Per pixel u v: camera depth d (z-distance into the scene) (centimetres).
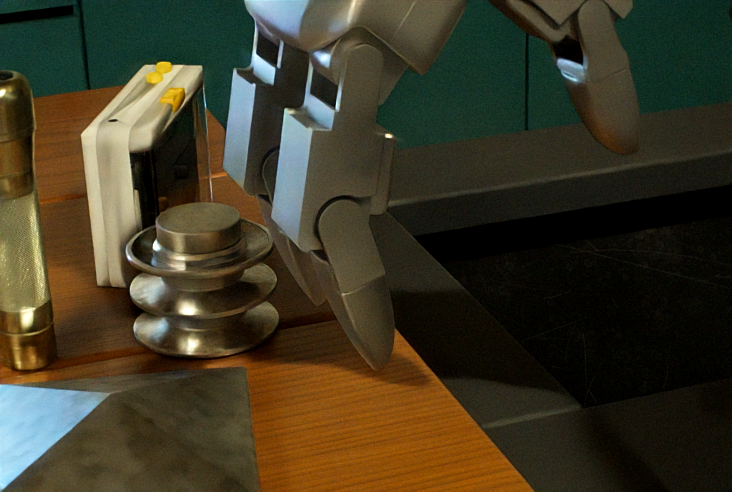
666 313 121.2
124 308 72.7
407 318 88.8
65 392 60.8
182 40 250.4
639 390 123.0
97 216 72.7
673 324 121.8
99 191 72.1
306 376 65.9
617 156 111.2
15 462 57.3
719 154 111.6
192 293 67.7
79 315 72.3
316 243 44.4
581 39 47.7
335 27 42.3
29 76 245.3
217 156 91.2
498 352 84.5
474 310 89.3
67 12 251.4
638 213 117.1
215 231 66.8
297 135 44.0
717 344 123.8
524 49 269.5
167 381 61.5
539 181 107.9
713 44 280.6
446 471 58.5
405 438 60.9
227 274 66.2
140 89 76.5
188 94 77.4
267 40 49.9
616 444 75.1
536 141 114.8
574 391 121.2
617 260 118.0
